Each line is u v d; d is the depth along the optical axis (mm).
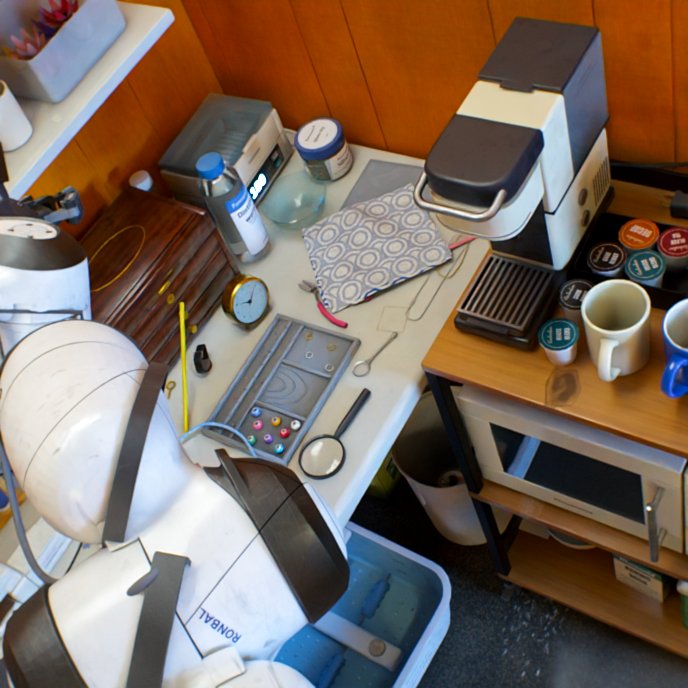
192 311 1551
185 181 1660
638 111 1361
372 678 1918
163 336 1512
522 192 1142
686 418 1200
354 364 1462
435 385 1387
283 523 598
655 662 1824
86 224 1659
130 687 567
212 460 1433
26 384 647
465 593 2000
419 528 2111
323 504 628
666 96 1315
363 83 1620
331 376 1447
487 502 1623
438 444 2076
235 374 1513
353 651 1960
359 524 2156
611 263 1302
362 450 1373
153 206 1541
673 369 1147
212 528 598
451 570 2037
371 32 1515
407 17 1450
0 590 1336
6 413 654
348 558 2078
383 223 1592
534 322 1310
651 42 1260
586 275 1315
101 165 1651
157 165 1759
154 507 610
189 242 1496
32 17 1462
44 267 863
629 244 1312
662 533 1421
